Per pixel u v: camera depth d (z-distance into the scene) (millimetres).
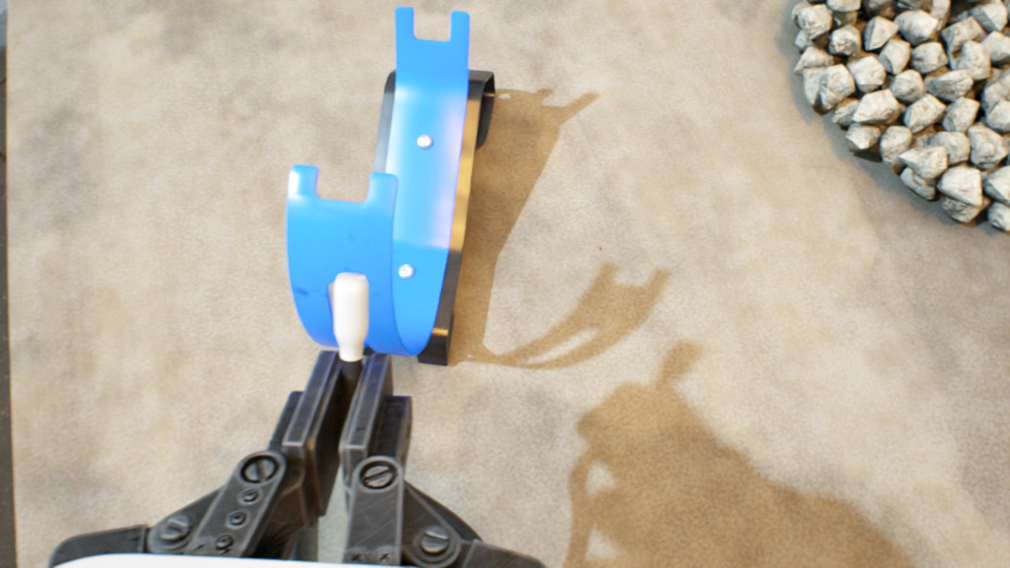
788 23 395
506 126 368
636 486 290
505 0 406
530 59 387
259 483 156
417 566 145
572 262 334
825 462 292
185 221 347
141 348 319
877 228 339
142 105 379
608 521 284
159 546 143
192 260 338
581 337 318
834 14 361
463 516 286
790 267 331
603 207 346
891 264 330
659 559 278
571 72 383
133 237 344
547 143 363
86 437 302
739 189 349
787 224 341
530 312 323
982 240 335
